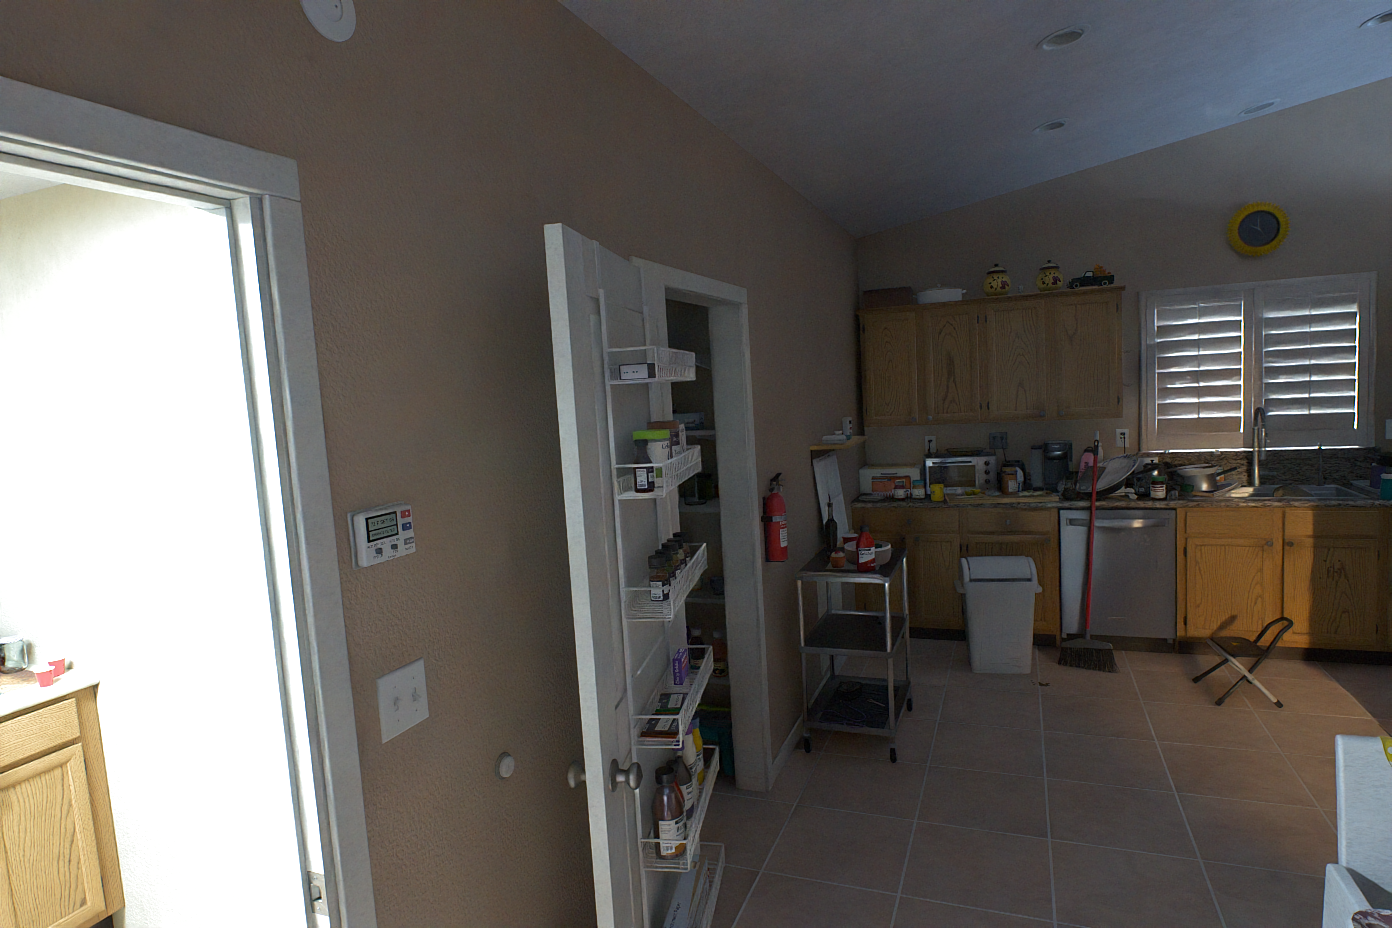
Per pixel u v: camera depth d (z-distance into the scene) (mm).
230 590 2326
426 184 1508
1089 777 3343
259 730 1273
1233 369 4840
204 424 2290
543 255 1879
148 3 1025
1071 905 2557
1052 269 4975
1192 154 4824
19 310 2549
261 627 1229
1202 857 2758
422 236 1495
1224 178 4778
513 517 1746
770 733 3472
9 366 2600
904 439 5644
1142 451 5066
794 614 3876
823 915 2586
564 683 1925
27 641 2732
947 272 5416
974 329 5088
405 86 1461
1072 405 4935
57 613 2650
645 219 2403
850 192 4355
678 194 2643
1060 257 5152
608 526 1675
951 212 5365
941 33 2626
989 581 4700
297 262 1215
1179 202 4877
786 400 3822
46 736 2464
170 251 2264
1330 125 4561
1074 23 2781
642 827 1782
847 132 3383
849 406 5245
